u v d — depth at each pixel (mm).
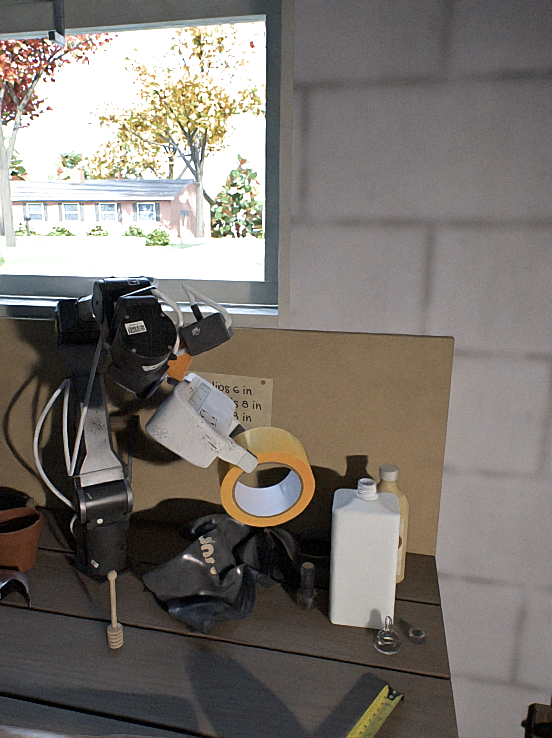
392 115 818
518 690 986
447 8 772
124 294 605
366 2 792
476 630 977
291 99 843
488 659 985
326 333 894
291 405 934
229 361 940
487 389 879
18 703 637
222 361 943
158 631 757
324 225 875
